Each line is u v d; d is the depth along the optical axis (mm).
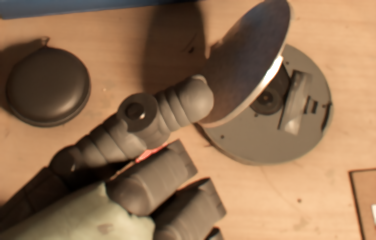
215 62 525
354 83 547
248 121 513
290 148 499
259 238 463
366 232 461
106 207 229
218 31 581
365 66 558
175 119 266
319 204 479
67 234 225
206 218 266
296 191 486
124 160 263
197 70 555
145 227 231
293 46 559
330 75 553
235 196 484
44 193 248
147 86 545
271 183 490
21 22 585
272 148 499
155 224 246
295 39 576
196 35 578
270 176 494
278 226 469
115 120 268
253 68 449
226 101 455
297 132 507
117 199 233
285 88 535
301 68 545
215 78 501
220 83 485
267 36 463
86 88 517
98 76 550
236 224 470
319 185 489
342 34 580
